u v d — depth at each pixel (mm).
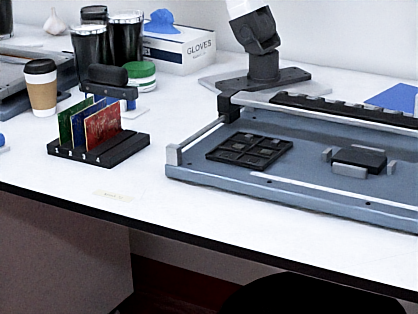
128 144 1459
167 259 2361
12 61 1850
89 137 1437
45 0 2236
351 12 1805
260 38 1689
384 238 1180
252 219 1245
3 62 1865
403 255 1135
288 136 1452
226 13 1967
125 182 1370
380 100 1650
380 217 1194
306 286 1529
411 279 1080
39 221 1844
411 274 1091
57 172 1412
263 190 1282
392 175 1300
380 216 1194
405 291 1063
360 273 1099
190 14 2019
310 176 1306
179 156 1352
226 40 1995
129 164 1433
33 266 1853
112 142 1469
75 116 1441
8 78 1760
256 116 1540
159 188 1347
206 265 2294
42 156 1474
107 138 1483
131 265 2440
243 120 1524
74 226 1962
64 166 1433
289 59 1928
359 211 1209
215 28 1998
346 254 1145
